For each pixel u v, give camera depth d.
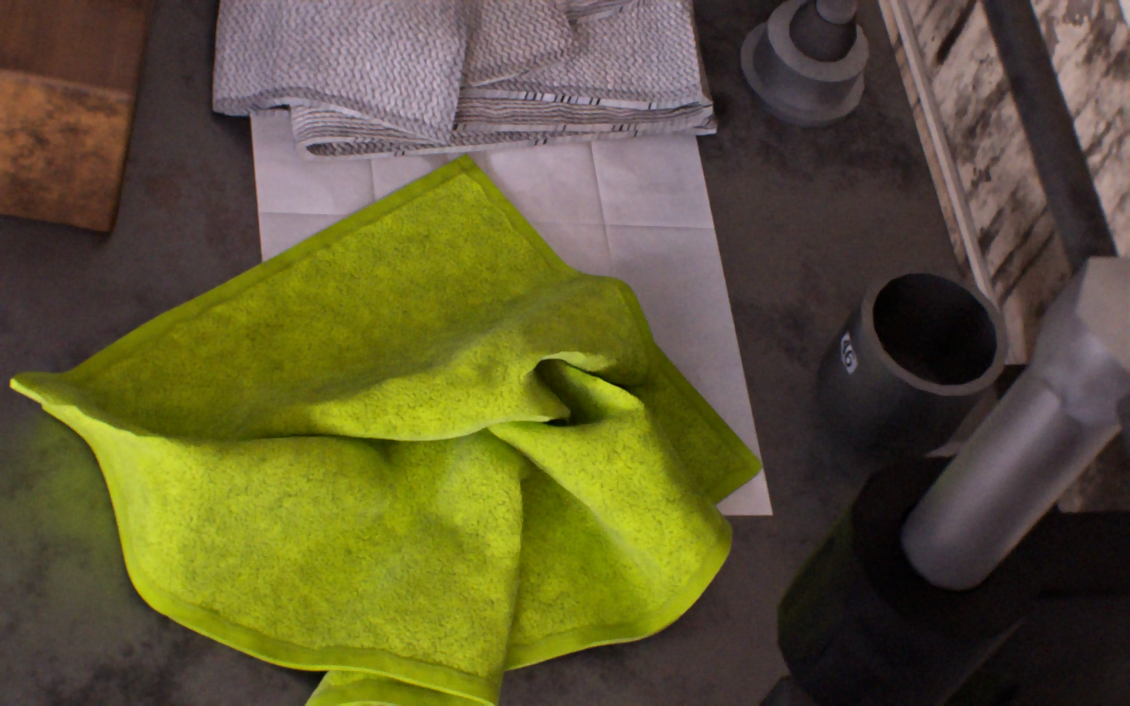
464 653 0.706
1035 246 0.860
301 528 0.720
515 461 0.740
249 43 0.815
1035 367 0.439
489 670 0.707
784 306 0.832
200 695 0.696
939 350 0.825
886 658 0.507
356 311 0.781
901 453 0.804
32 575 0.703
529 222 0.823
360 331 0.776
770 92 0.881
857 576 0.500
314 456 0.715
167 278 0.772
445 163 0.828
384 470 0.741
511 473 0.735
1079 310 0.426
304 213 0.800
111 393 0.738
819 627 0.519
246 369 0.758
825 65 0.869
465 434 0.738
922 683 0.514
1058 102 0.461
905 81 0.964
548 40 0.841
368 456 0.737
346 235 0.797
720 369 0.810
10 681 0.683
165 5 0.834
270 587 0.716
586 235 0.826
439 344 0.766
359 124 0.804
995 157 0.889
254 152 0.809
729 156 0.864
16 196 0.758
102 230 0.773
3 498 0.714
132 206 0.784
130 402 0.739
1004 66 0.471
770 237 0.848
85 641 0.696
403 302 0.787
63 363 0.745
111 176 0.747
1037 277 0.859
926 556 0.496
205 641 0.706
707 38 0.893
